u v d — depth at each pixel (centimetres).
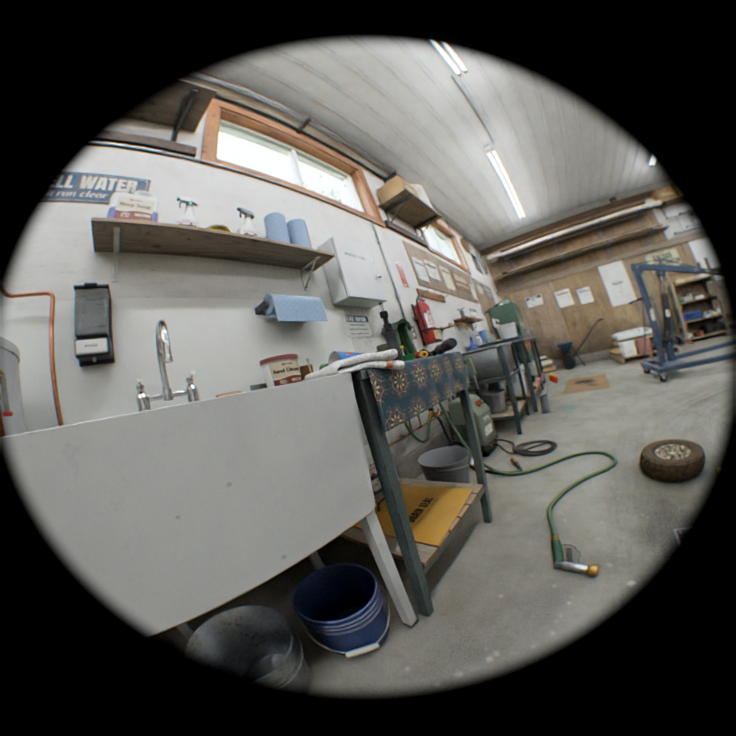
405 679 30.0
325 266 147.0
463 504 80.2
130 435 22.7
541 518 82.3
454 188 314.4
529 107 152.7
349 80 126.4
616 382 232.1
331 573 61.8
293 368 91.5
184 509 25.0
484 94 143.4
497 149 229.7
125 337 68.8
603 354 407.1
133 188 71.3
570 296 435.4
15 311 39.7
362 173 221.3
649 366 194.6
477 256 505.9
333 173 212.0
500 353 191.6
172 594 19.6
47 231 46.4
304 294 133.9
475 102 155.1
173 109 71.1
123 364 67.1
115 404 62.8
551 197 343.7
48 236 47.0
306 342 127.5
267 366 88.8
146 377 72.2
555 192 326.6
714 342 203.4
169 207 84.6
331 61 103.5
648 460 73.4
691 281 243.8
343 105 154.8
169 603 18.7
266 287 117.2
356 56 100.9
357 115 169.8
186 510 25.2
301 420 40.9
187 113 77.8
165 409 26.4
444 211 380.4
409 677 30.5
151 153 76.0
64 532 13.7
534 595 47.0
